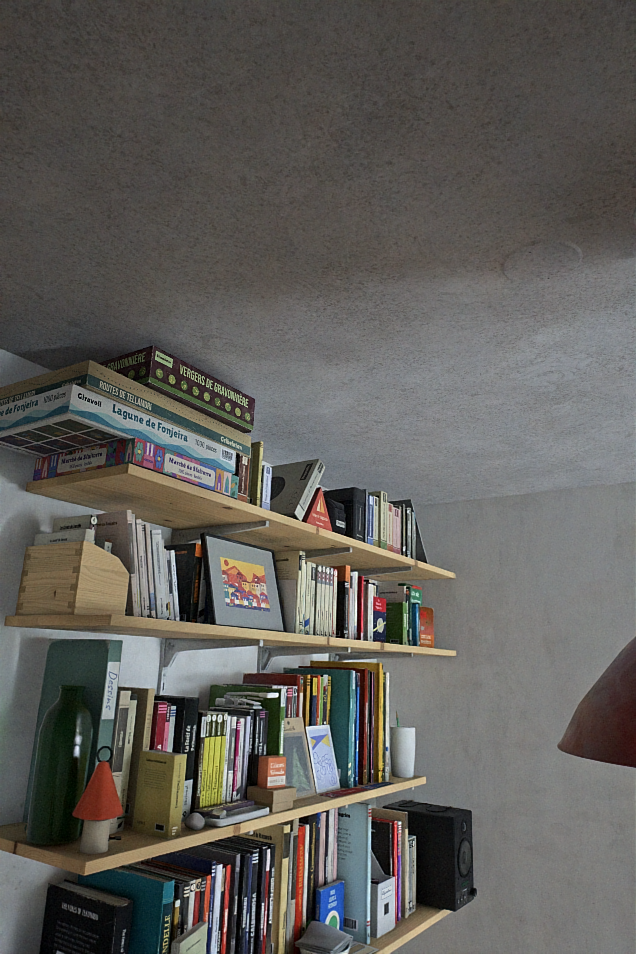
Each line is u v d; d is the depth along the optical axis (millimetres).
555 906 1873
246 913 1395
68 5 619
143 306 1135
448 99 706
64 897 1195
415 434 1700
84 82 700
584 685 1974
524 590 2139
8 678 1233
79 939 1152
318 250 968
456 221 896
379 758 1778
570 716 1973
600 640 1981
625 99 699
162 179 836
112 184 848
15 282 1076
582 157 778
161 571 1322
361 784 1723
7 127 763
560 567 2096
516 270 993
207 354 1302
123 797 1178
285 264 1004
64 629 1277
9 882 1185
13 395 1208
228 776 1370
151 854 1078
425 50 651
